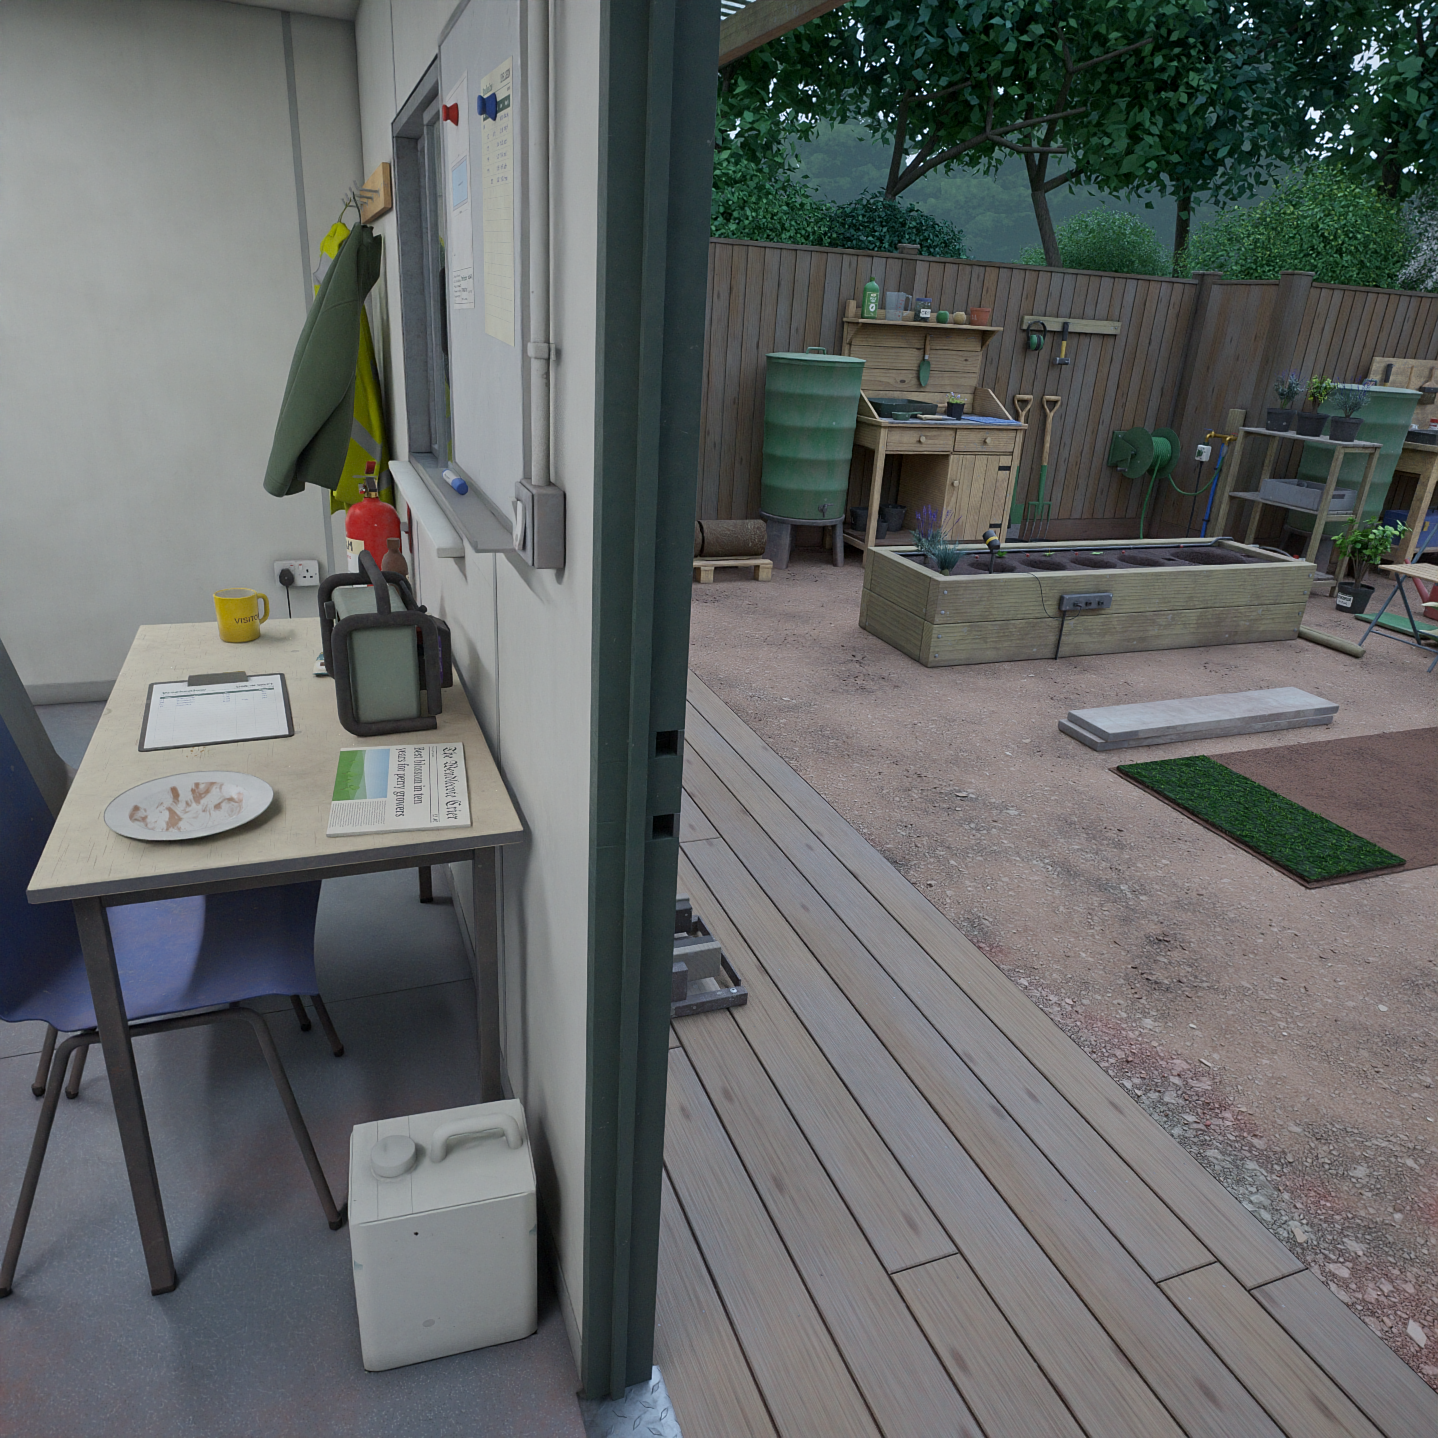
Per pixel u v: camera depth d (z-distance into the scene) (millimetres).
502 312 1276
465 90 1389
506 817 1472
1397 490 7498
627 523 991
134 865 1296
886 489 6829
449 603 2174
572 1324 1486
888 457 6747
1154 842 3134
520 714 1487
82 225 3162
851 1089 2055
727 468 6378
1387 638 5499
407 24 2022
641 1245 1366
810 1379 1491
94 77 3044
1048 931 2637
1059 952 2550
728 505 6472
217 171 3234
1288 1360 1563
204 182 3232
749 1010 2268
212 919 1699
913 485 6621
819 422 5841
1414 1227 1815
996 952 2536
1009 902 2759
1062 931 2641
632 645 1035
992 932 2619
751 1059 2120
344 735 1707
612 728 1066
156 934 1662
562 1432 1402
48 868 1278
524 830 1537
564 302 1048
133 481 3464
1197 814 3297
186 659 1999
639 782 1087
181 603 3657
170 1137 1840
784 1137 1925
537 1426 1407
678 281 924
